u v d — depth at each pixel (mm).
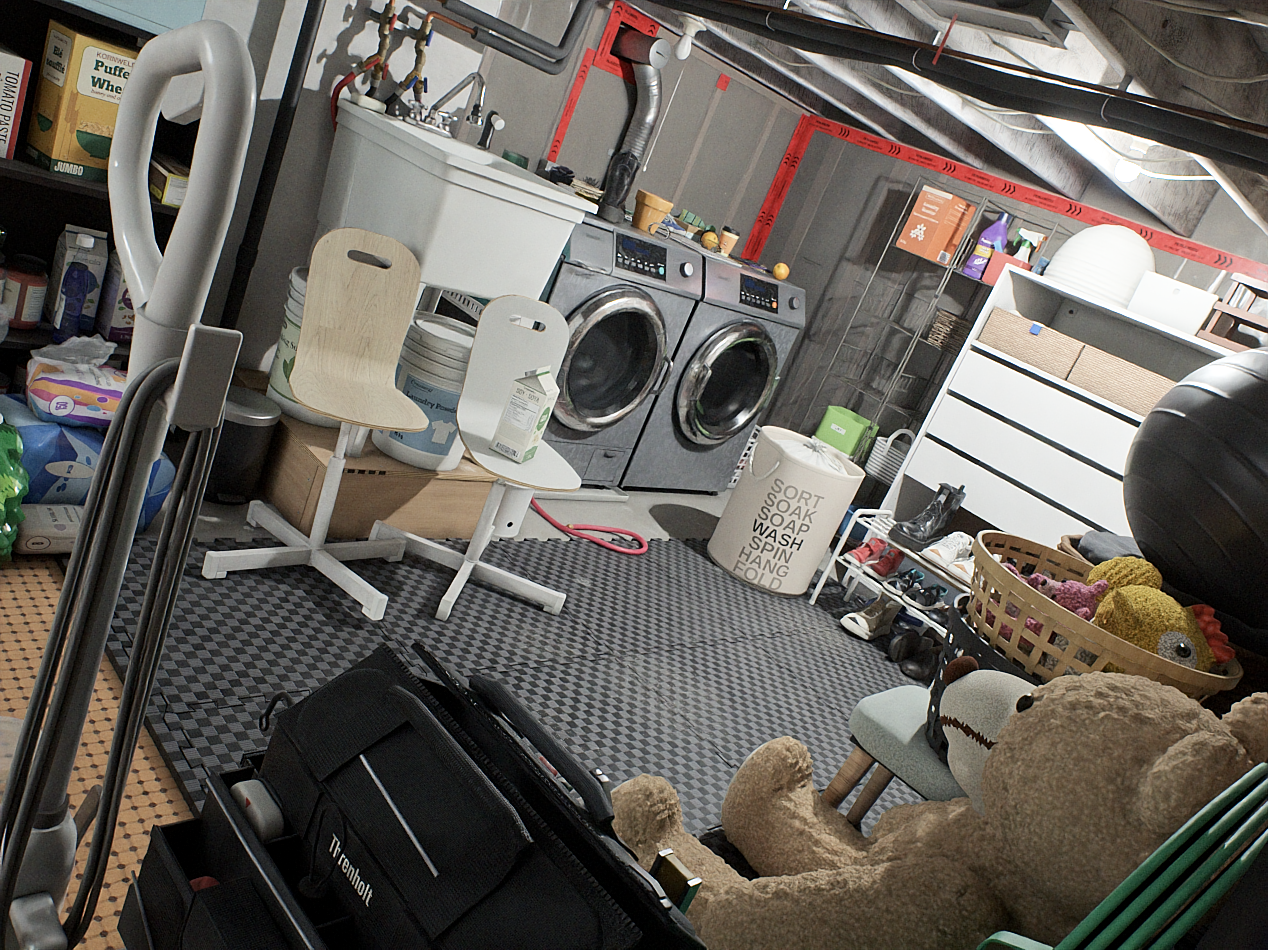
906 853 1502
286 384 2760
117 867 1483
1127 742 1280
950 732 1502
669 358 3675
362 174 2690
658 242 3537
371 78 2764
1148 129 1923
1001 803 1365
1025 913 1345
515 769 954
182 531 678
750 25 2586
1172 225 3578
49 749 697
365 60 2719
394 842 761
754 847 1972
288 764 842
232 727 1830
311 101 2740
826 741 2689
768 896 1462
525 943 696
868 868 1421
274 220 2836
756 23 2573
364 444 2810
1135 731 1288
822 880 1443
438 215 2498
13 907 779
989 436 3604
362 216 2696
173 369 620
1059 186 3843
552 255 2795
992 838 1421
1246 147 1773
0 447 1938
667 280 3573
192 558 2298
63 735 745
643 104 4059
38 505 2118
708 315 3823
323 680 2068
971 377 3659
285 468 2714
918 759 1949
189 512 674
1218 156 1843
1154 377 3253
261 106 2662
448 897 720
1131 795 1240
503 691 890
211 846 854
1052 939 1330
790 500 3427
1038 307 3886
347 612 2345
